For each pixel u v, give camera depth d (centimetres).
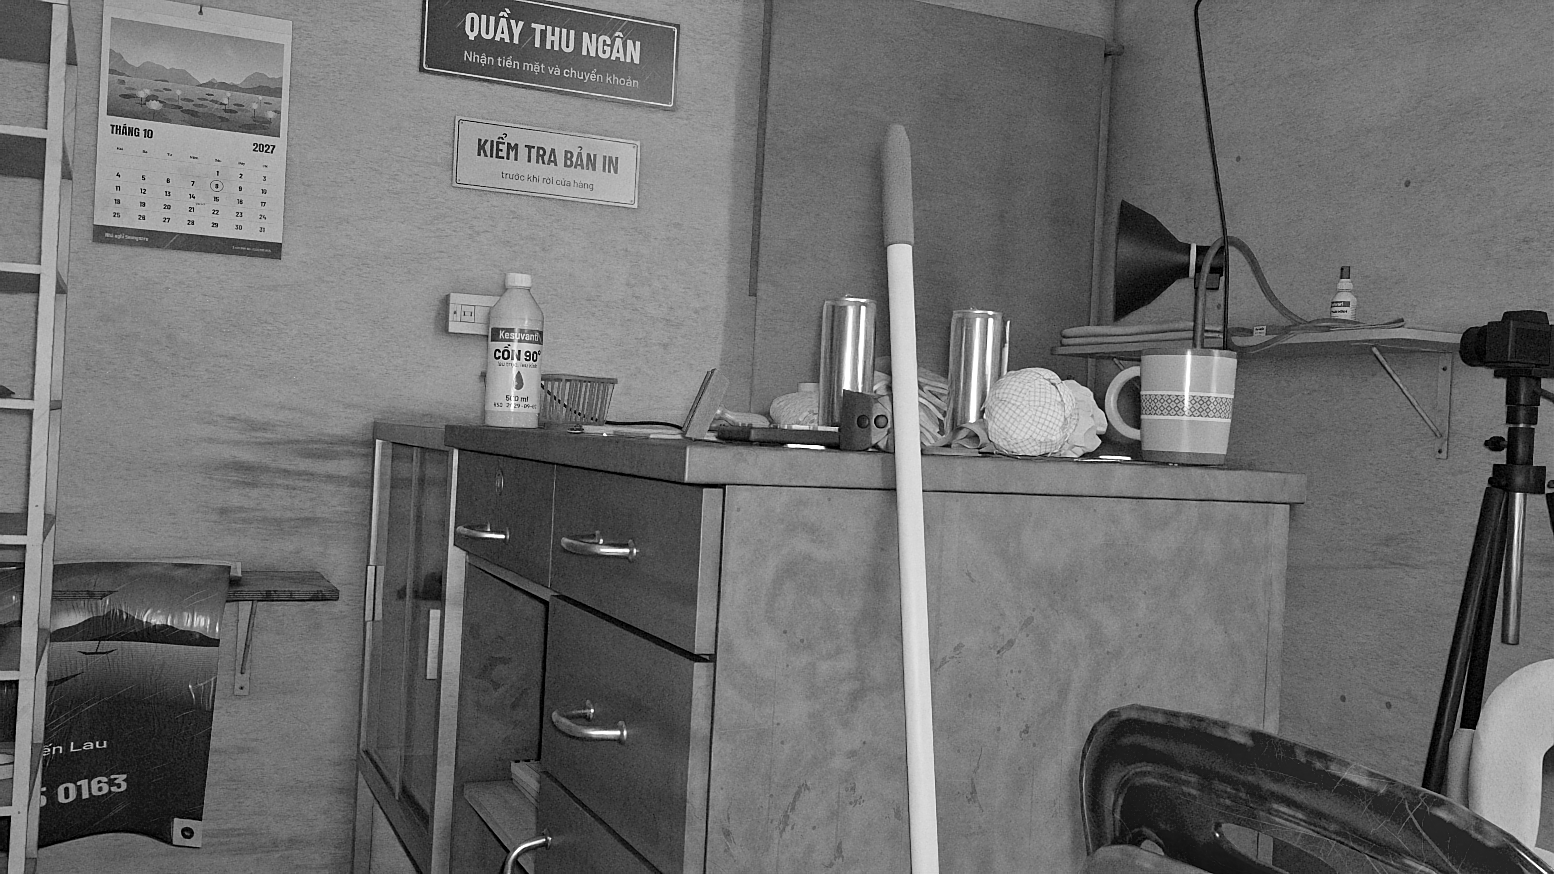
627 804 122.0
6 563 221.3
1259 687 132.8
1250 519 131.9
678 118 279.6
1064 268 307.5
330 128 252.4
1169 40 304.8
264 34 247.2
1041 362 305.3
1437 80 241.6
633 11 275.2
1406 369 244.4
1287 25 273.7
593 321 273.3
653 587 118.6
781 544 112.0
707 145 282.2
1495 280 229.5
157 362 241.7
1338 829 59.9
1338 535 256.3
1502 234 228.7
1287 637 266.2
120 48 238.0
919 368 163.9
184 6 241.9
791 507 112.3
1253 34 281.9
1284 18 274.5
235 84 245.5
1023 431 129.9
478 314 260.5
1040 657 122.5
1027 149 303.8
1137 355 287.2
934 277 293.7
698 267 282.1
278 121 248.5
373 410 256.6
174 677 217.7
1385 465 247.5
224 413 246.3
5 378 232.4
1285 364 269.8
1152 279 244.7
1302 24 270.1
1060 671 123.4
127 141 238.7
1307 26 269.0
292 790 252.4
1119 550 125.8
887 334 290.0
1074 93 307.8
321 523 253.4
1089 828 78.4
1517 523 206.3
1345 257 257.8
